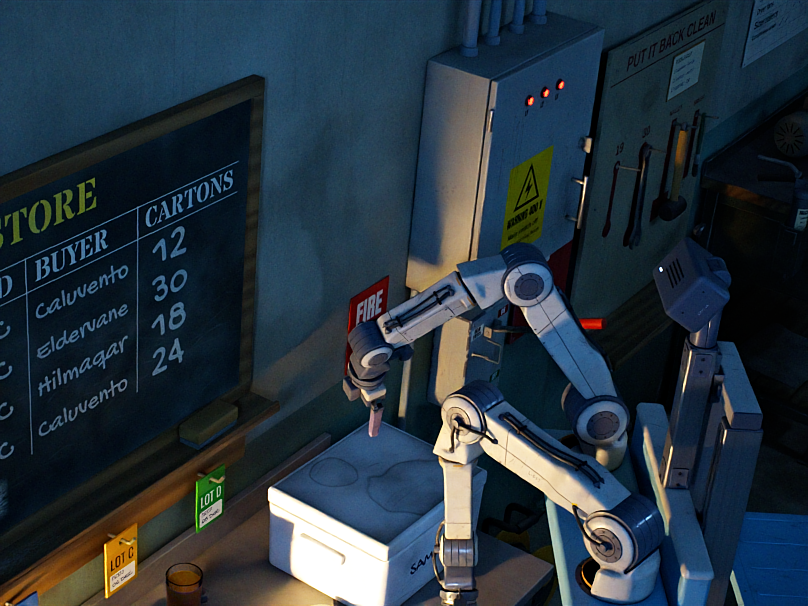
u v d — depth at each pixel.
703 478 2.927
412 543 3.175
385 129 3.447
